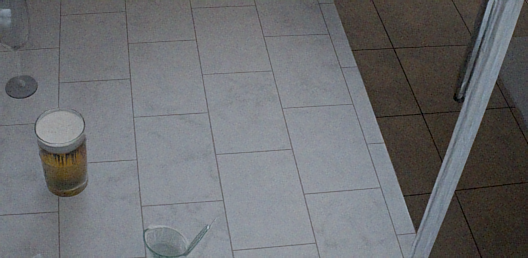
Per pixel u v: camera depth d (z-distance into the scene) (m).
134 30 1.535
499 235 2.197
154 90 1.430
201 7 1.598
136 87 1.431
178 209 1.257
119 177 1.290
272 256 1.212
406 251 1.238
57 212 1.231
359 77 1.497
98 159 1.311
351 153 1.367
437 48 2.721
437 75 2.627
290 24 1.585
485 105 0.916
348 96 1.460
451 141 0.978
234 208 1.268
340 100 1.452
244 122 1.395
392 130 2.439
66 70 1.446
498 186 2.320
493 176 2.346
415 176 2.321
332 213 1.277
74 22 1.538
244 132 1.379
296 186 1.308
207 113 1.402
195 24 1.561
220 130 1.378
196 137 1.362
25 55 1.465
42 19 1.538
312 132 1.392
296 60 1.514
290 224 1.256
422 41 2.739
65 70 1.446
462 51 2.724
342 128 1.405
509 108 2.554
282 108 1.426
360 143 1.384
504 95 2.592
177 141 1.353
